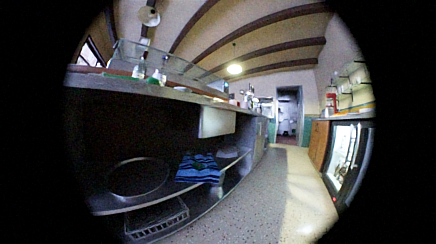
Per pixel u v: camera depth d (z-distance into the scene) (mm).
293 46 1105
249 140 983
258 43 1476
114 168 250
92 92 89
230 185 693
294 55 1456
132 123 449
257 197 600
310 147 1102
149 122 548
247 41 1487
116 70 267
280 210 383
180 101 287
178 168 474
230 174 885
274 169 1069
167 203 394
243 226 321
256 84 3099
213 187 660
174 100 269
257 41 1423
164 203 388
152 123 566
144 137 516
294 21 639
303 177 700
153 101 286
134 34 925
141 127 501
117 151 349
